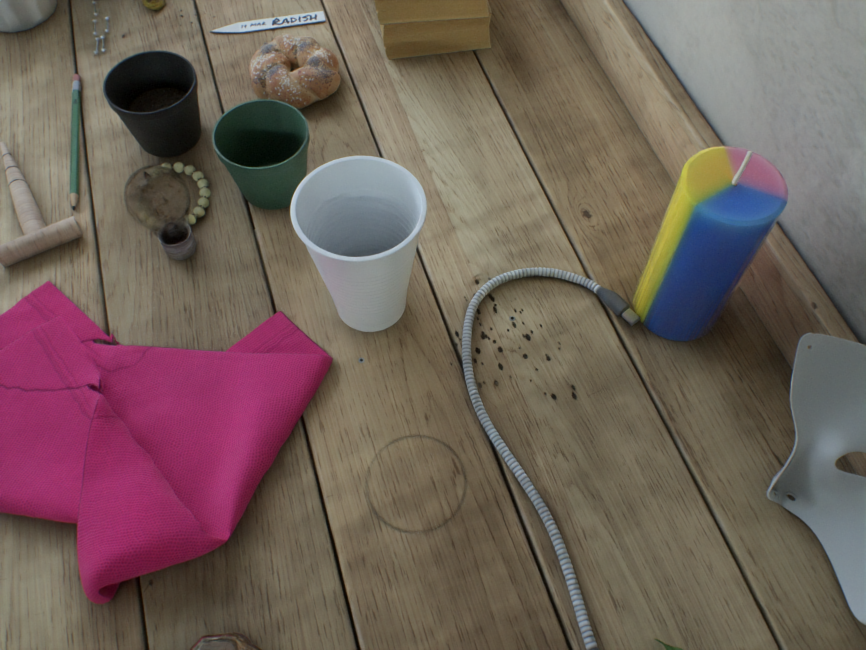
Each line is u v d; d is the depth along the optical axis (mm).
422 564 543
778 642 521
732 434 596
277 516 561
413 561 544
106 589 524
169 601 530
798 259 601
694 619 525
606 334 641
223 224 699
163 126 698
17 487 555
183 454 579
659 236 580
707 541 553
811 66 544
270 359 616
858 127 516
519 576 540
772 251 608
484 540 552
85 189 719
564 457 585
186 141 731
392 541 552
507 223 702
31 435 586
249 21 839
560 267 676
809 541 553
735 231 516
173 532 527
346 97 784
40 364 618
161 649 514
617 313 643
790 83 570
